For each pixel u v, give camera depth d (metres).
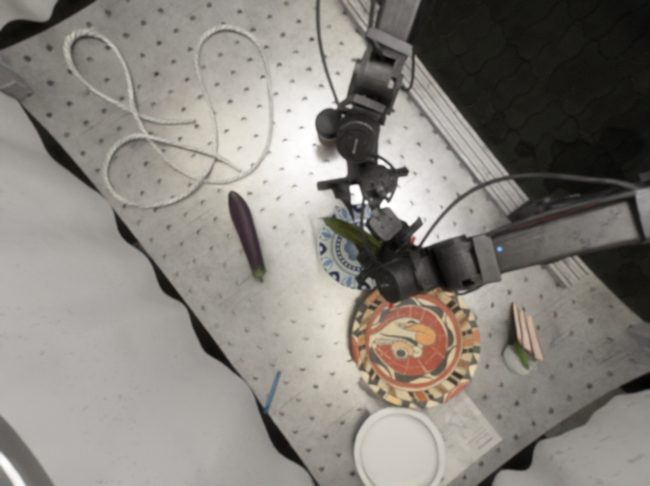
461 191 0.861
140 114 0.855
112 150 0.852
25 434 0.394
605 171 1.723
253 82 0.868
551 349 0.849
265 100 0.867
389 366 0.804
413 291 0.525
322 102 0.867
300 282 0.852
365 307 0.790
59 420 0.425
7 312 0.464
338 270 0.837
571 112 1.732
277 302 0.850
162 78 0.868
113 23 0.871
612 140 1.728
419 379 0.804
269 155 0.875
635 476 0.731
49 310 0.512
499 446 0.841
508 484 0.806
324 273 0.853
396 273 0.514
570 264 0.836
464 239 0.493
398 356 0.805
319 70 0.870
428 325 0.808
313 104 0.867
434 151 0.864
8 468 0.302
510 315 0.851
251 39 0.865
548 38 1.743
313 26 0.874
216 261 0.853
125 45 0.870
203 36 0.862
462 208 0.860
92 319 0.555
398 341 0.807
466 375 0.785
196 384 0.688
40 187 0.668
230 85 0.868
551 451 0.809
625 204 0.417
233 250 0.854
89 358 0.500
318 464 0.837
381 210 0.573
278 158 0.862
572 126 1.730
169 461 0.492
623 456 0.764
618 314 0.853
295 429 0.852
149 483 0.448
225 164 0.861
